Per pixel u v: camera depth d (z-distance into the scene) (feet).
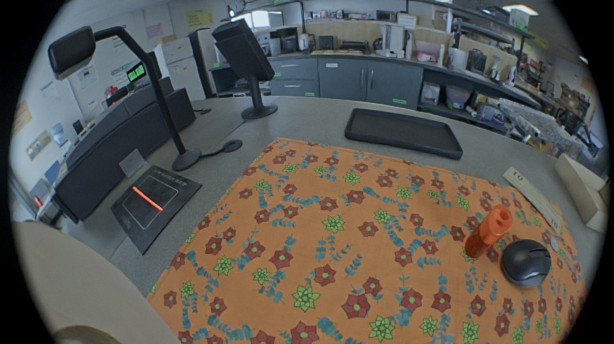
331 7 19.955
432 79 5.678
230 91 7.825
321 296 0.469
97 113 6.537
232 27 0.869
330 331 0.392
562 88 7.578
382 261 0.526
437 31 4.423
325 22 5.850
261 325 0.411
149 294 0.446
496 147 0.926
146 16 6.882
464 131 1.088
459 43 4.297
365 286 0.476
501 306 0.308
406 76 4.556
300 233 0.632
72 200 0.584
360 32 5.696
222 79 7.796
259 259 0.566
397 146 0.956
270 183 0.829
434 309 0.382
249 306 0.452
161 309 0.414
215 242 0.620
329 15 20.020
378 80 5.007
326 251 0.574
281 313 0.438
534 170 0.713
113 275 0.180
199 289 0.484
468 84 5.040
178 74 9.777
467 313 0.340
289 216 0.689
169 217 0.707
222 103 1.858
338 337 0.378
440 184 0.733
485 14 2.702
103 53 5.382
